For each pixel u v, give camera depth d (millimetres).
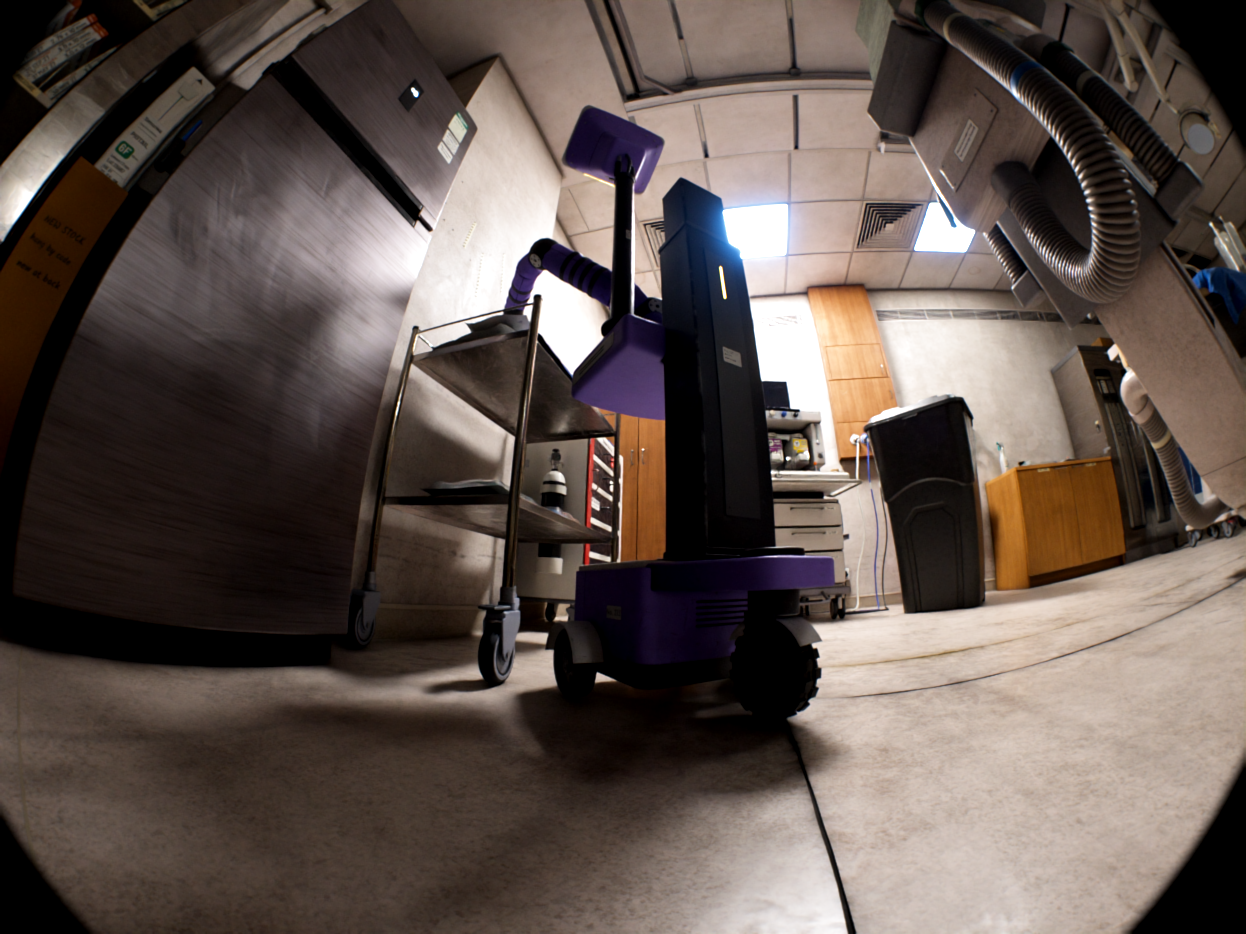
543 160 2307
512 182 1920
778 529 2263
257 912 77
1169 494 1457
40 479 190
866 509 2956
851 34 1334
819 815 246
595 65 1791
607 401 1038
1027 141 416
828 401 3308
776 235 3023
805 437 2729
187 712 255
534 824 256
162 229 335
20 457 308
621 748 445
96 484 274
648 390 973
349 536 726
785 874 174
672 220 933
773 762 372
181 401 409
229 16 354
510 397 1431
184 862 79
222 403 480
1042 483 2076
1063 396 2459
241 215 469
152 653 327
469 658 975
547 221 2350
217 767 193
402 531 1181
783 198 2655
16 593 132
